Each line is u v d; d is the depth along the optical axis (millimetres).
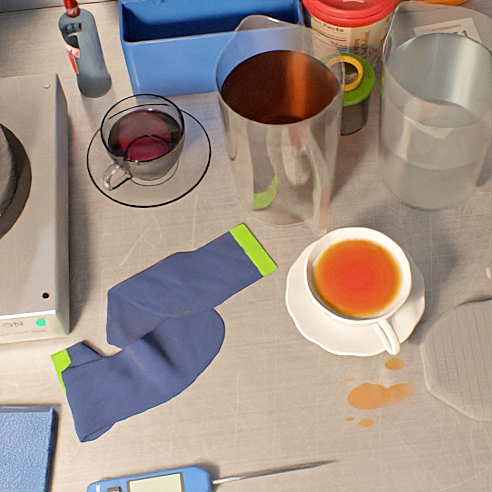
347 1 1085
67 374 989
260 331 1018
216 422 972
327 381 988
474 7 1219
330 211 1085
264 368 998
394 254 996
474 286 1032
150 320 1026
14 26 1239
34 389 998
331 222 1078
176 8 1131
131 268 1061
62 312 989
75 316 1036
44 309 969
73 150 1141
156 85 1148
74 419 967
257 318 1026
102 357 1004
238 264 1055
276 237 1072
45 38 1227
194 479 927
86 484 948
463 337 981
